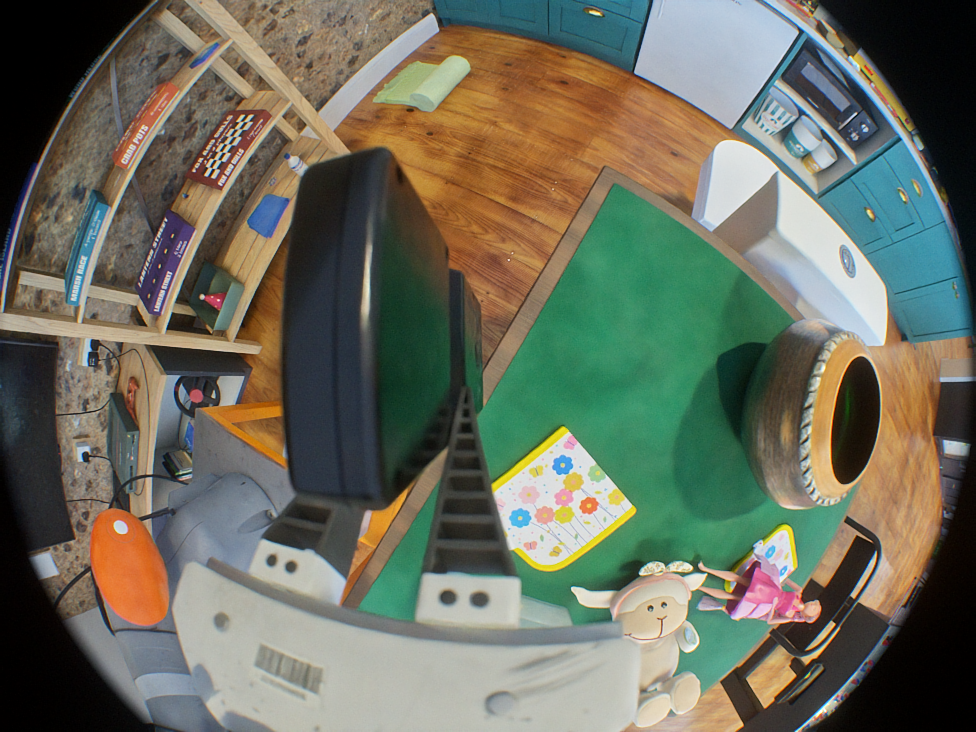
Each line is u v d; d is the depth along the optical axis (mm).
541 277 406
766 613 266
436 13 1138
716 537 362
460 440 114
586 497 382
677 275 383
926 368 715
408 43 1179
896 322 829
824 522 325
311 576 69
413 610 411
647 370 386
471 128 1190
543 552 386
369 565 422
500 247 1160
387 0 844
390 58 1185
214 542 392
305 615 56
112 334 509
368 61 1128
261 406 824
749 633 333
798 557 331
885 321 253
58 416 440
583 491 383
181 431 1232
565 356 398
